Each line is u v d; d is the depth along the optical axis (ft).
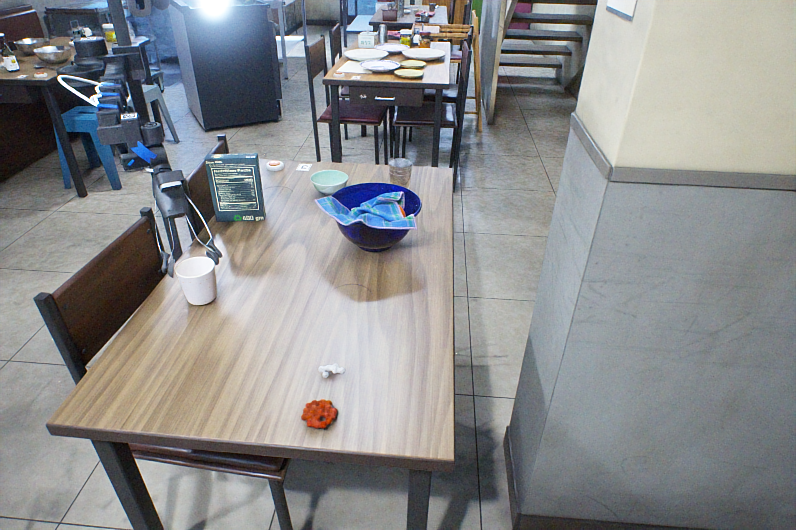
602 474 4.247
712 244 3.023
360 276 4.125
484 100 15.907
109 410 2.962
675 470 4.146
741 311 3.261
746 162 2.752
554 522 4.622
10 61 9.409
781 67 2.485
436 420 2.937
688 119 2.657
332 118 9.833
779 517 4.369
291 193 5.370
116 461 3.204
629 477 4.240
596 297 3.296
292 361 3.317
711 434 3.887
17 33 12.487
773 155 2.719
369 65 9.988
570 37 15.979
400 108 10.731
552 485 4.381
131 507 3.484
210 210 5.138
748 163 2.754
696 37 2.447
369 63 10.075
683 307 3.281
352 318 3.685
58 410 2.956
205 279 3.649
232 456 3.700
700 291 3.206
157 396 3.056
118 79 4.519
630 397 3.747
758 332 3.338
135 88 5.309
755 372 3.522
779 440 3.862
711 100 2.596
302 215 4.970
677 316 3.323
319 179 5.433
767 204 2.860
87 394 3.060
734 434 3.867
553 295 3.926
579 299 3.315
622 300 3.291
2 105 10.872
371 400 3.054
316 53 10.086
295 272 4.160
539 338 4.310
